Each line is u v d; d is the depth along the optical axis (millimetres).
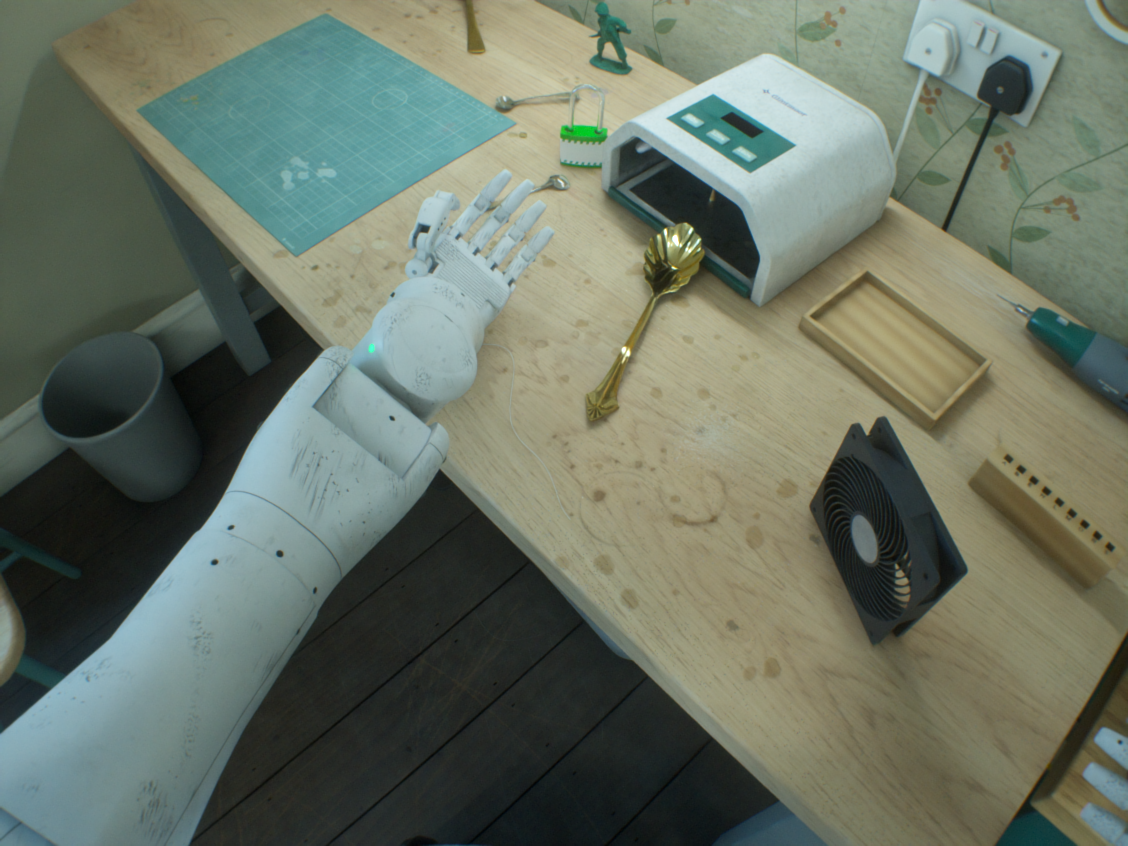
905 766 507
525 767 1254
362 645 1368
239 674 360
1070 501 574
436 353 512
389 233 794
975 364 693
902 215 810
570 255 774
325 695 1318
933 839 479
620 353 693
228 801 1213
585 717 1300
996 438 654
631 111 907
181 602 361
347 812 1210
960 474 635
